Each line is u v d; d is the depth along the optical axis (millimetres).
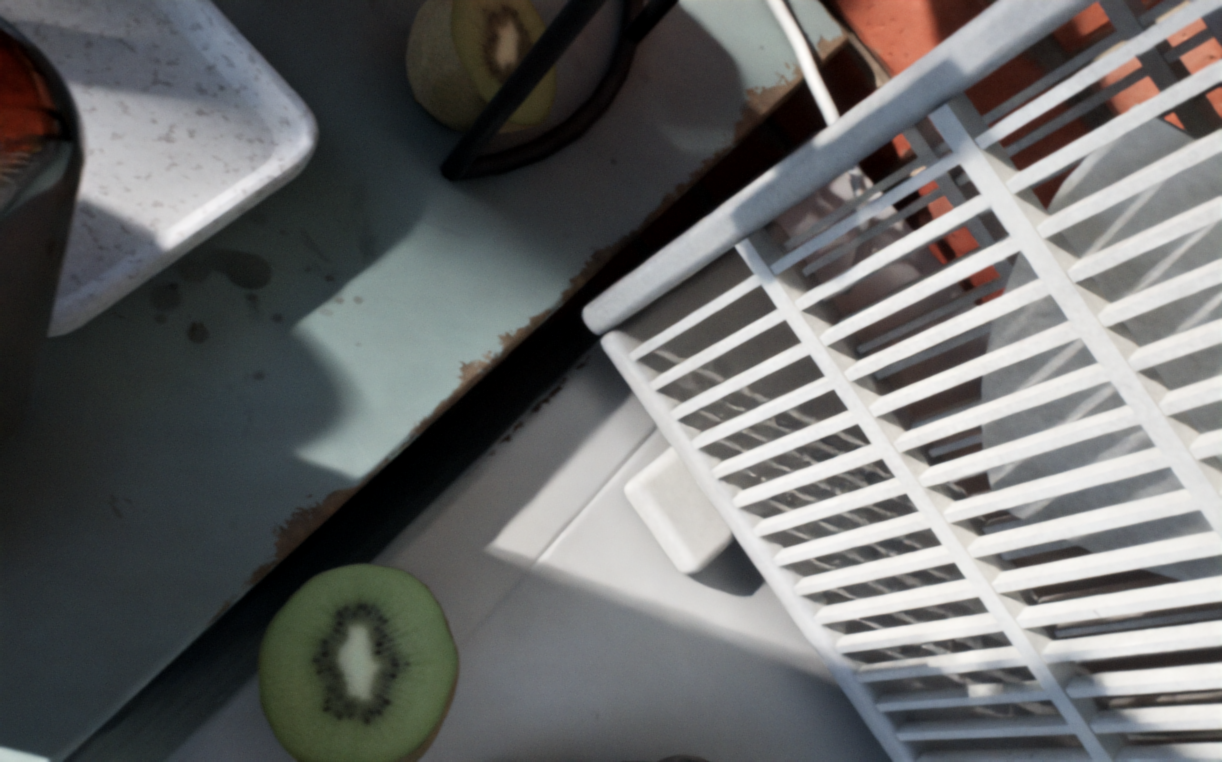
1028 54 470
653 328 398
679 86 447
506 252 384
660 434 415
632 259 703
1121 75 451
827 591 398
